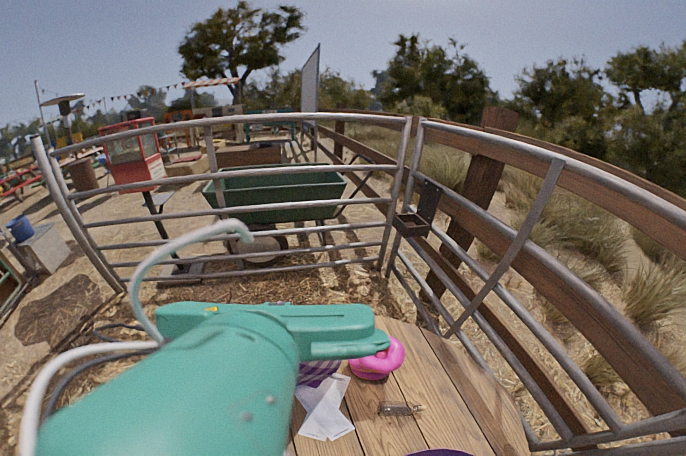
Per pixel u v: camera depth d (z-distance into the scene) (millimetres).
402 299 1424
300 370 341
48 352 616
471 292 958
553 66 9547
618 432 158
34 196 2867
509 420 316
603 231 1869
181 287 1367
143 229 1974
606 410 220
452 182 3147
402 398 409
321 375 423
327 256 1800
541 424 572
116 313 1057
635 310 1080
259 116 860
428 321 1103
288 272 1609
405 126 1041
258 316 136
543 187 480
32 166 2913
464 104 25219
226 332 100
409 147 4867
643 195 239
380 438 320
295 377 109
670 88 4712
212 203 1323
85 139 4715
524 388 788
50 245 1198
